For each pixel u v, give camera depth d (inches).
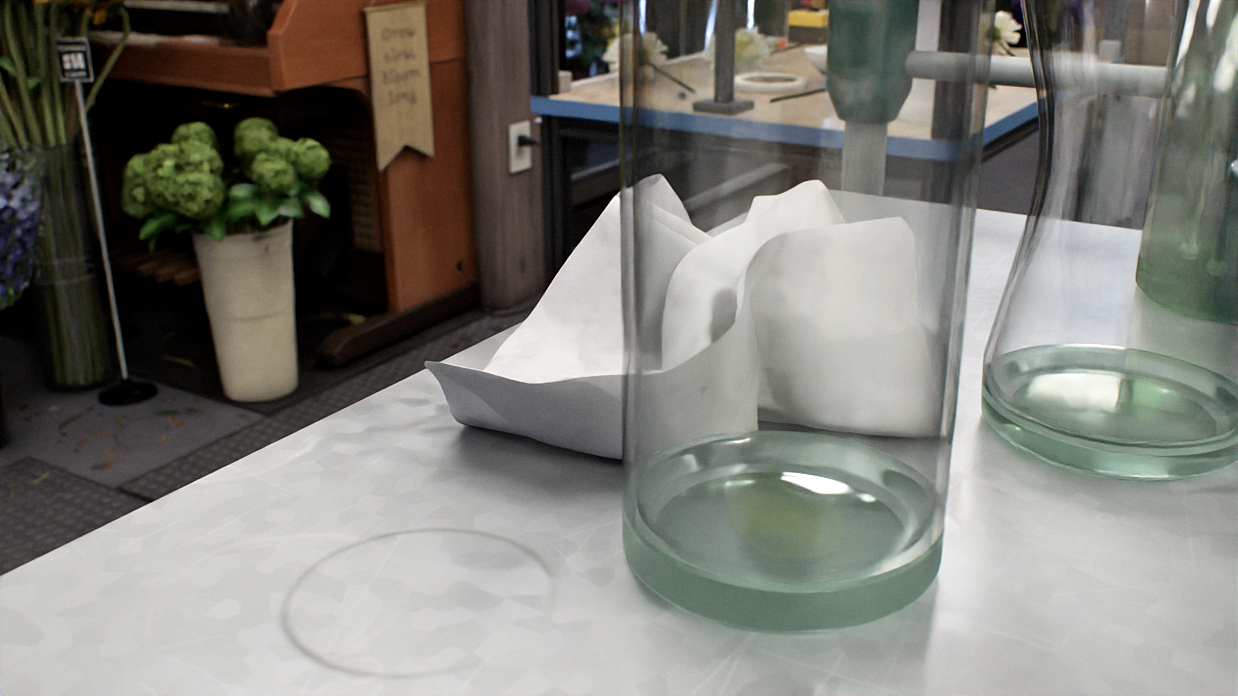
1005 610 14.05
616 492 16.80
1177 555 15.16
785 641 13.50
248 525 15.98
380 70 107.56
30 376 110.24
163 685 12.79
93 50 111.16
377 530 15.84
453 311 123.26
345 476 17.28
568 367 18.60
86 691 12.70
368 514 16.24
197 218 93.16
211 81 104.05
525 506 16.44
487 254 124.68
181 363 112.54
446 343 117.11
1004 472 17.31
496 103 118.76
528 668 13.06
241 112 105.67
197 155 94.57
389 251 114.82
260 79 100.83
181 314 125.28
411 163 114.36
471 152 121.68
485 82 118.08
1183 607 14.08
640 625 13.81
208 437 98.00
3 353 115.66
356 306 127.38
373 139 115.44
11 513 85.86
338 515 16.22
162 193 91.13
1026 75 30.85
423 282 119.04
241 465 17.62
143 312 125.91
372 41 106.06
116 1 98.10
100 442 97.19
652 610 14.09
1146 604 14.14
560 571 14.89
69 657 13.26
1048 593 14.38
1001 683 12.77
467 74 118.94
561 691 12.69
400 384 20.43
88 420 101.17
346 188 119.15
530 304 127.74
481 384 17.13
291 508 16.41
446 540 15.60
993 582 14.61
